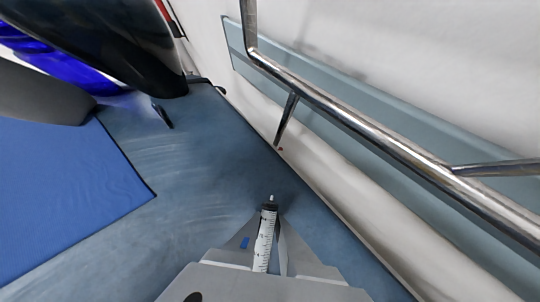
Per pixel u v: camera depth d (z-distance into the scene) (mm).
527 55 75
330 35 149
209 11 344
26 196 123
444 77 103
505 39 77
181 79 229
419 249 249
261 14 211
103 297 95
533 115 84
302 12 158
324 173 380
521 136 92
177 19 655
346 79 150
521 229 60
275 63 138
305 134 331
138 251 112
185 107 241
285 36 199
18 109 137
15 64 133
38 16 103
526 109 84
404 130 133
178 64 206
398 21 104
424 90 116
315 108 219
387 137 86
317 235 140
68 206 123
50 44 127
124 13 122
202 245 121
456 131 106
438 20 90
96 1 108
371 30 120
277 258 123
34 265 97
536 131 86
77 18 110
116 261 107
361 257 134
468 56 89
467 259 182
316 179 461
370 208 299
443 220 158
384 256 396
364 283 121
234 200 150
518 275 130
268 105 406
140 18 133
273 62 139
